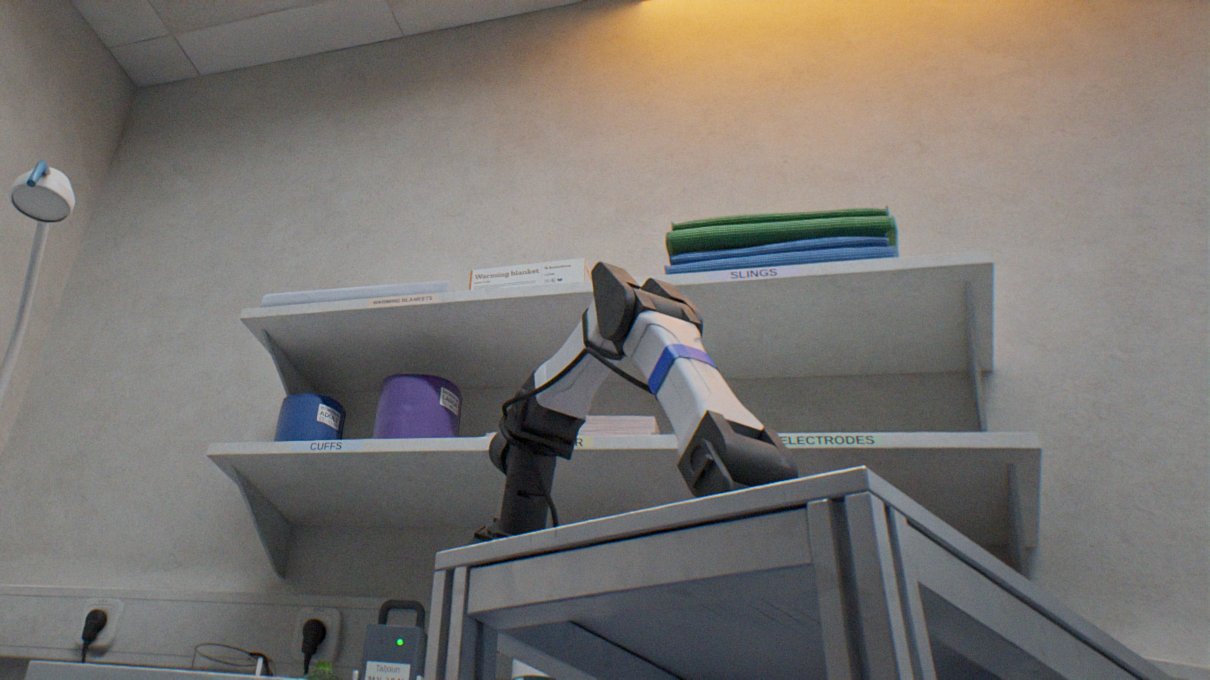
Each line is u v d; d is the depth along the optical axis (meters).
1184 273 1.737
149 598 2.051
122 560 2.203
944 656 0.847
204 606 1.993
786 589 0.710
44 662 1.459
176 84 3.123
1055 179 1.900
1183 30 1.980
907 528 0.678
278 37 2.912
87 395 2.518
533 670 1.559
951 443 1.426
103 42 3.056
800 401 1.840
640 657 0.990
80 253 2.839
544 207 2.302
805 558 0.678
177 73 3.101
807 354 1.804
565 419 1.380
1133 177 1.853
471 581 0.883
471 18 2.736
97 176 2.961
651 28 2.490
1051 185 1.896
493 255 2.280
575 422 1.373
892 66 2.167
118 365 2.536
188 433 2.328
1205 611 1.495
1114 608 1.522
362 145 2.648
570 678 0.948
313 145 2.722
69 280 2.791
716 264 1.718
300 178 2.667
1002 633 0.704
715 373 1.075
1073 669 0.741
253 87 2.967
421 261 2.350
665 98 2.349
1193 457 1.592
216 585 2.079
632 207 2.211
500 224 2.323
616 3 2.586
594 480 1.692
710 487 0.926
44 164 1.858
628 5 2.565
